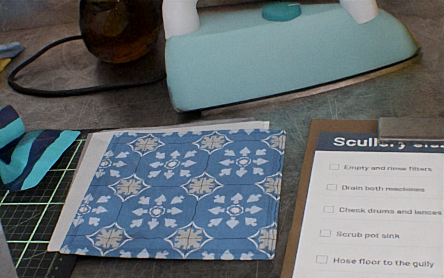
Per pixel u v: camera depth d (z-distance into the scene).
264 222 0.487
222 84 0.622
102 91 0.717
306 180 0.522
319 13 0.625
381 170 0.516
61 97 0.721
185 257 0.470
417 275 0.415
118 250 0.485
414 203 0.476
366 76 0.648
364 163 0.527
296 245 0.460
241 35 0.615
